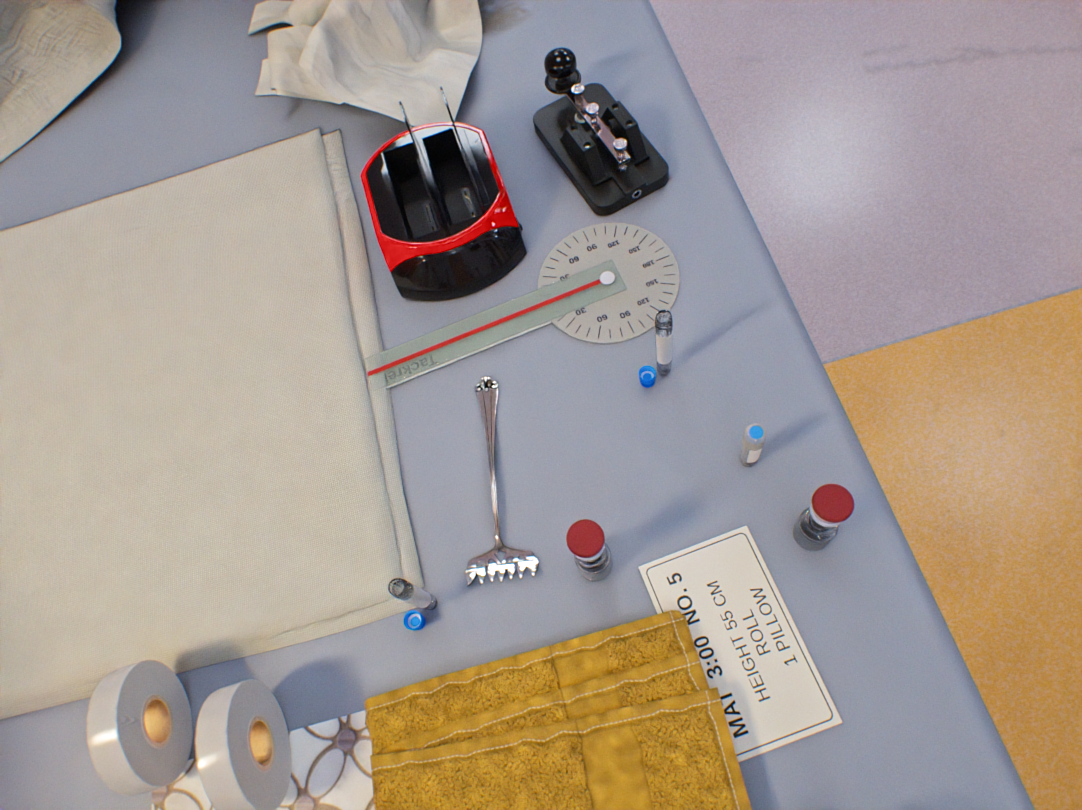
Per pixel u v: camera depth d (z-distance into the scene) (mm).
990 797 414
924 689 440
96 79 787
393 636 503
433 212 627
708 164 616
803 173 1221
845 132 1240
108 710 436
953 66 1258
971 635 915
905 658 448
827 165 1220
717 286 570
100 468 589
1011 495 972
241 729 435
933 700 437
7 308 672
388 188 603
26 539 574
